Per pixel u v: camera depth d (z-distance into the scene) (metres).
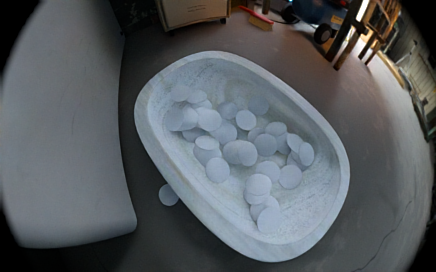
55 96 0.099
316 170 0.253
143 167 0.313
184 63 0.311
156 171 0.309
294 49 0.496
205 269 0.224
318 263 0.207
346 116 0.364
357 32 0.242
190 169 0.259
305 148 0.253
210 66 0.336
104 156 0.211
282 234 0.198
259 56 0.460
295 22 0.624
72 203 0.095
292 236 0.187
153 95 0.289
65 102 0.124
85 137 0.168
